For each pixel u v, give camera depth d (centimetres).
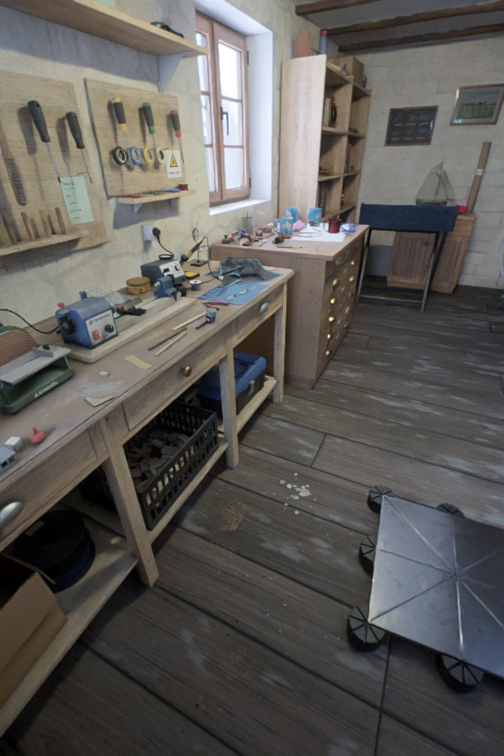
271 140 253.5
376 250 428.4
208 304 133.8
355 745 90.3
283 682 101.4
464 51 316.9
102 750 90.2
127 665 105.2
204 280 163.7
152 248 168.3
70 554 109.9
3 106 100.2
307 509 150.7
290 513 149.2
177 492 134.4
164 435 162.8
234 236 212.3
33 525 111.8
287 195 275.7
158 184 160.3
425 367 249.6
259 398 191.4
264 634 111.6
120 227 149.1
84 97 122.2
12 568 93.2
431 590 116.1
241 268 169.9
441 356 262.7
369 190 401.4
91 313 99.0
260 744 90.7
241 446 184.1
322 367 233.7
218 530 142.9
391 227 306.5
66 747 90.8
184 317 126.0
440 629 106.6
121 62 132.7
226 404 151.8
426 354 265.6
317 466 171.5
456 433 190.3
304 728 93.1
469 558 125.1
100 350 101.3
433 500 153.7
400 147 370.3
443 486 160.2
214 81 208.0
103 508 132.6
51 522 112.6
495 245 374.5
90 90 122.1
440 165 352.3
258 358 190.6
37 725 94.4
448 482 162.1
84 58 119.5
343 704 97.0
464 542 130.3
